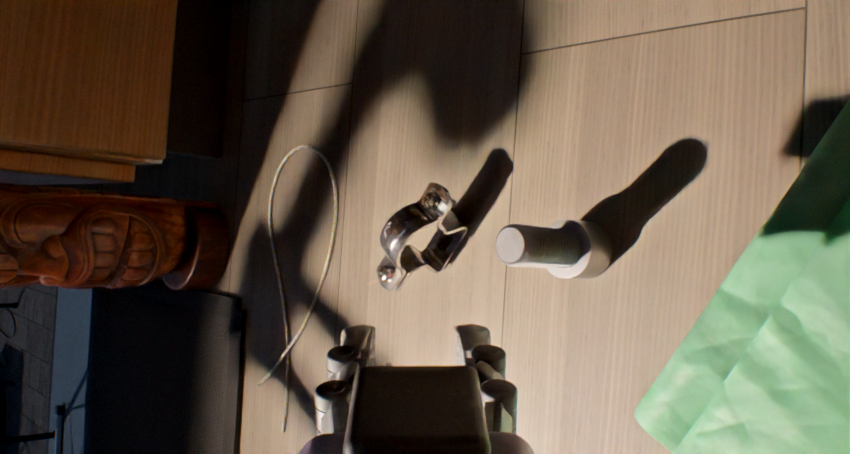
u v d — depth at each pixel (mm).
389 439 152
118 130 531
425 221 406
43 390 3433
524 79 408
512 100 413
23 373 3671
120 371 758
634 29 360
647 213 349
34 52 488
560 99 389
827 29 296
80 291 3147
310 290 541
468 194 432
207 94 635
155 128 551
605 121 369
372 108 502
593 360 365
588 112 376
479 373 250
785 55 308
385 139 490
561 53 391
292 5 582
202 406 634
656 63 351
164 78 555
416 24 475
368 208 498
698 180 332
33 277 539
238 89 635
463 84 441
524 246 320
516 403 236
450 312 437
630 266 354
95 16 516
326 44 545
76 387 3116
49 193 541
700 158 332
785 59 307
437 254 445
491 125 423
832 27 294
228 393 604
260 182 600
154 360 704
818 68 298
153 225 585
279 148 583
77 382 3111
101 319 805
